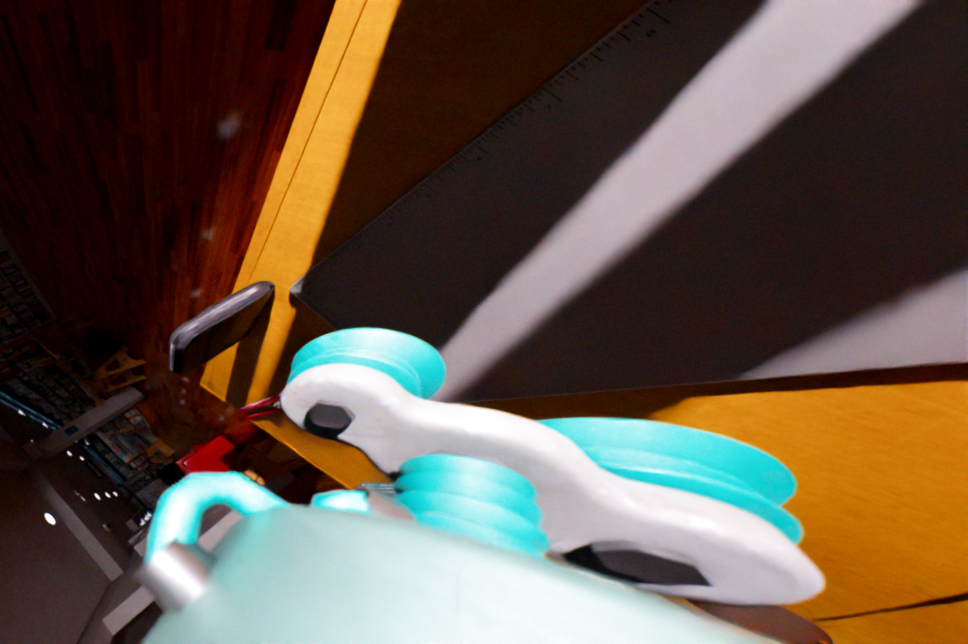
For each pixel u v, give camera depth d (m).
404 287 0.230
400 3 0.141
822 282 0.119
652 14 0.105
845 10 0.087
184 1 0.744
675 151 0.120
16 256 4.043
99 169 1.464
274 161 0.874
